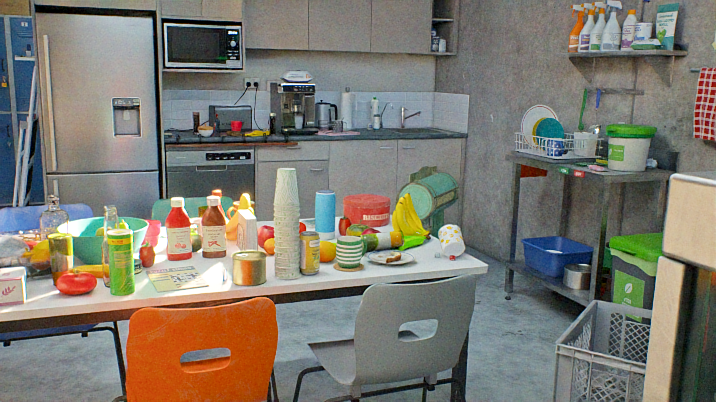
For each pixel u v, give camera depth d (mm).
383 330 1835
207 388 1689
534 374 3050
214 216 2185
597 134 3624
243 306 1625
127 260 1812
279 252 1987
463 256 2297
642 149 3250
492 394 2851
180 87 4979
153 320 1566
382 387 2894
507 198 4749
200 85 5028
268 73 5192
